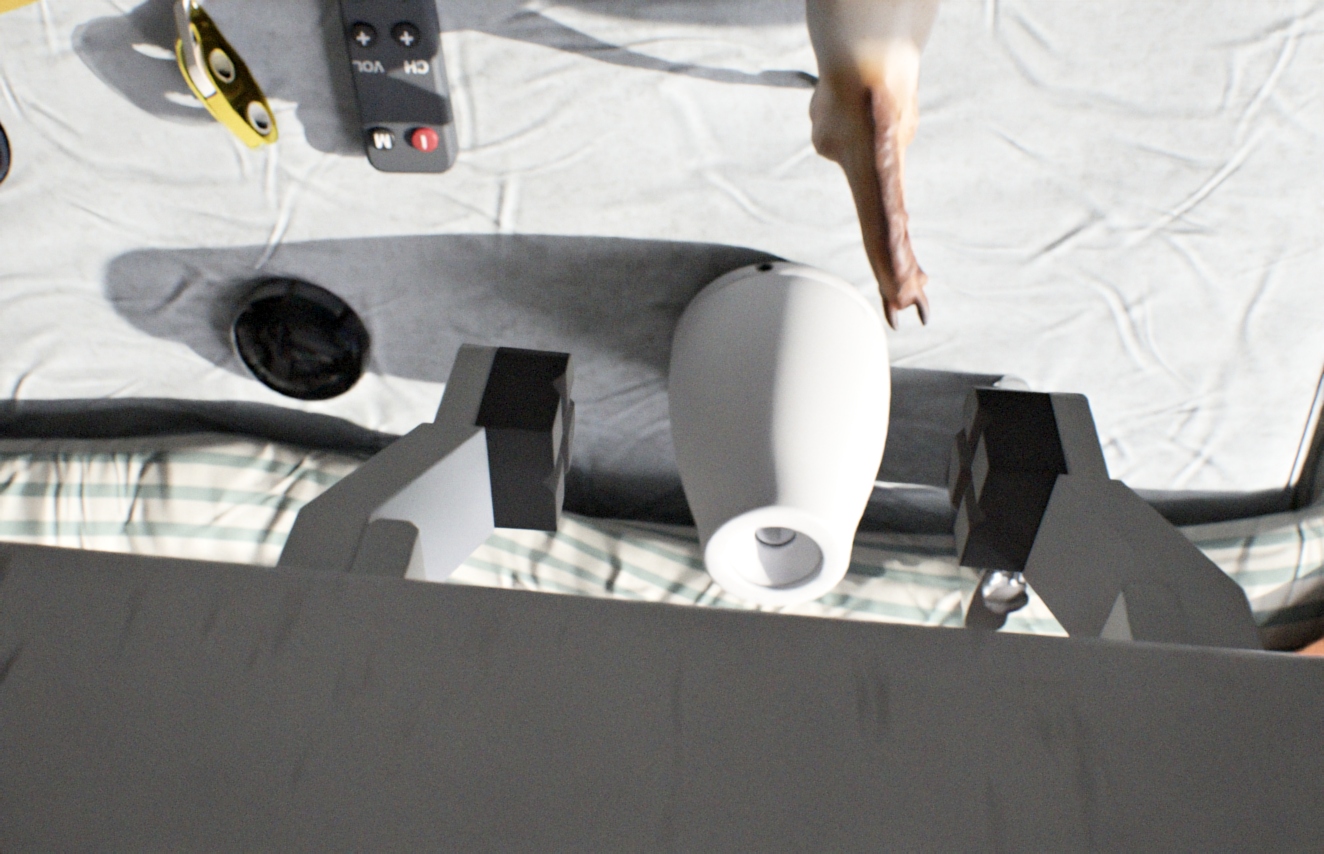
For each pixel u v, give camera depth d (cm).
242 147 61.7
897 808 9.6
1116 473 72.2
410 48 55.0
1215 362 65.9
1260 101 55.3
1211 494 72.7
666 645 10.7
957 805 9.6
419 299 67.6
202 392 73.7
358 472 13.3
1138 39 53.9
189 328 70.3
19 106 60.8
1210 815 9.6
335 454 70.8
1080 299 63.8
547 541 68.3
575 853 9.2
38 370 73.6
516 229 63.9
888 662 10.6
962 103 56.8
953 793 9.7
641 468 75.3
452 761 9.8
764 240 63.2
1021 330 65.6
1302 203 58.7
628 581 68.0
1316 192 58.2
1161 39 53.8
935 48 55.1
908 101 44.2
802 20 54.8
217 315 69.5
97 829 9.2
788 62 56.2
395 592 11.1
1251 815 9.6
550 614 11.0
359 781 9.6
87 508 71.6
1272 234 60.1
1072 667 10.7
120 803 9.4
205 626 10.7
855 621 11.1
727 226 62.8
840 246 63.0
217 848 9.2
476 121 59.7
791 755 9.9
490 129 60.0
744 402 56.5
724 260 64.2
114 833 9.2
